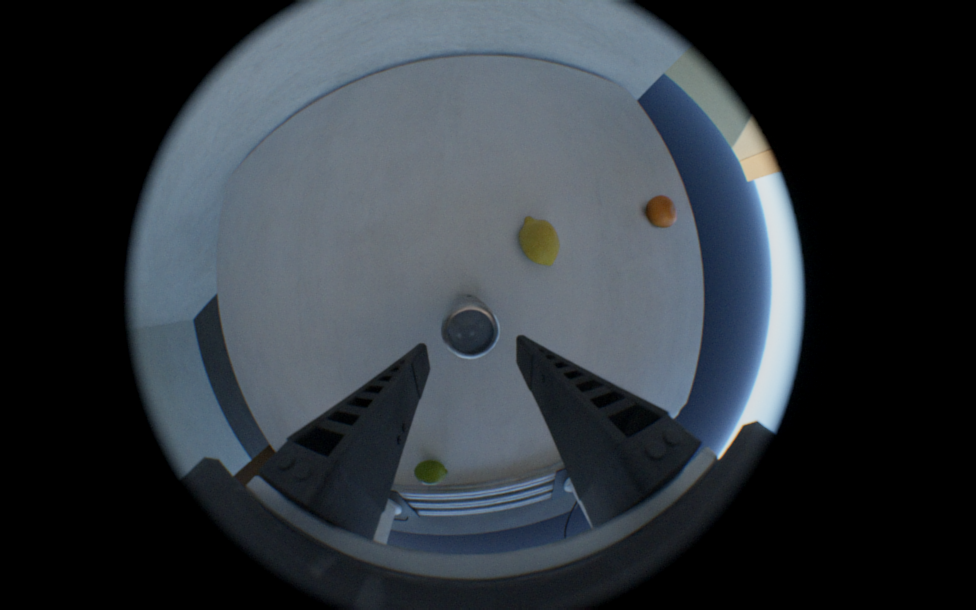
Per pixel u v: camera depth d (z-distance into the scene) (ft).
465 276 0.867
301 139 0.782
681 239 0.852
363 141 0.806
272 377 0.907
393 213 0.844
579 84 0.751
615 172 0.824
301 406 0.921
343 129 0.792
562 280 0.871
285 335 0.883
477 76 0.764
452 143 0.818
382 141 0.810
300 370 0.899
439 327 0.882
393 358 0.892
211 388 3.619
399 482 0.968
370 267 0.861
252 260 0.845
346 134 0.797
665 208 0.639
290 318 0.876
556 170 0.830
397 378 0.201
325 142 0.796
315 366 0.896
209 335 3.407
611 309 0.883
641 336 0.898
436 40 0.571
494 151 0.823
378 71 0.783
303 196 0.824
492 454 0.941
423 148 0.819
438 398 0.908
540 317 0.882
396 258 0.860
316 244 0.849
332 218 0.840
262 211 0.819
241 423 3.745
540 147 0.819
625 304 0.882
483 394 0.907
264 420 0.948
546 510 3.963
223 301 0.862
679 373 0.935
